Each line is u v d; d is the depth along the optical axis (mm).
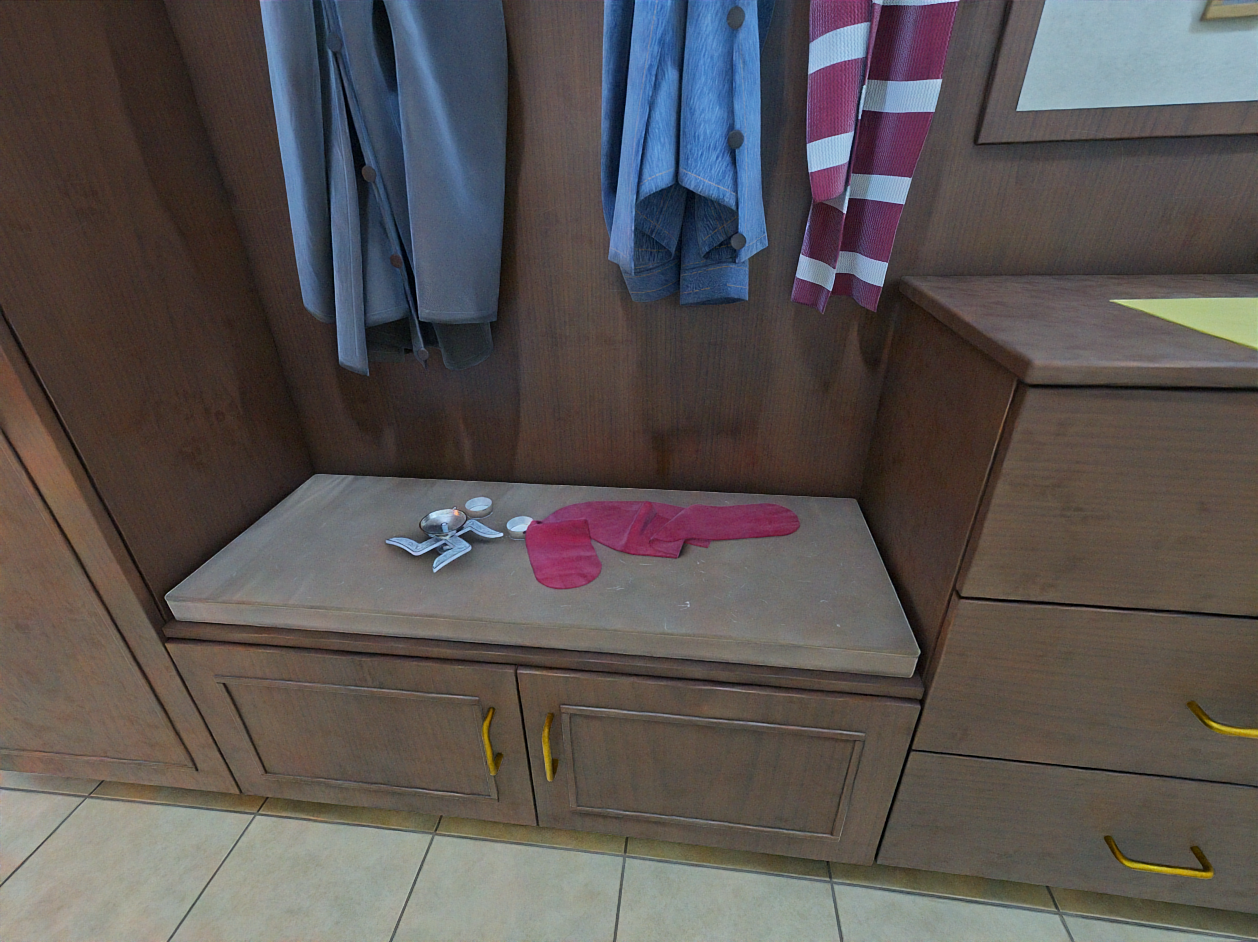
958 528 642
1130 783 734
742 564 861
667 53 624
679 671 752
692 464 1039
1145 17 680
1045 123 737
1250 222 773
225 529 939
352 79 679
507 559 882
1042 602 632
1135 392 513
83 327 715
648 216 739
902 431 829
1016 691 688
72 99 696
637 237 787
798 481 1029
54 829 1047
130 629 832
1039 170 772
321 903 931
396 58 678
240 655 830
